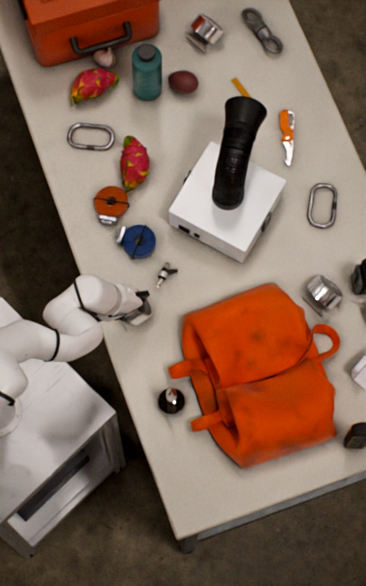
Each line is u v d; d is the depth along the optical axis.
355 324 3.193
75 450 3.197
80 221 3.270
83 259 3.241
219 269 3.234
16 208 4.260
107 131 3.342
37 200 4.268
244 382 3.131
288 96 3.371
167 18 3.437
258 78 3.386
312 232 3.262
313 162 3.317
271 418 3.012
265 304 3.103
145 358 3.168
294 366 3.124
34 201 4.267
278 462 3.094
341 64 4.413
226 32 3.425
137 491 3.992
